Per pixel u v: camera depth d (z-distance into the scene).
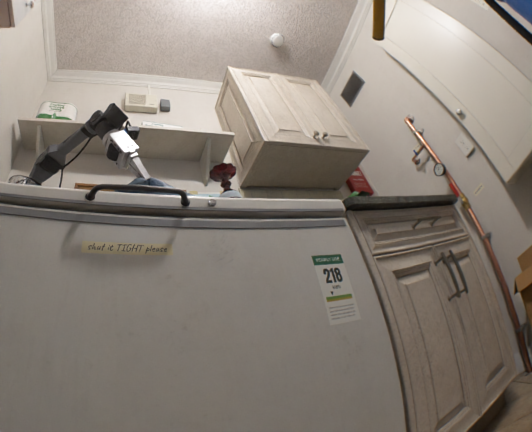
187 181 1.506
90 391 0.334
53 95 2.010
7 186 0.594
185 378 0.351
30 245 0.504
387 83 1.429
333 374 0.328
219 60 2.047
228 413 0.308
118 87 2.127
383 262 0.564
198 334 0.402
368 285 0.443
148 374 0.356
